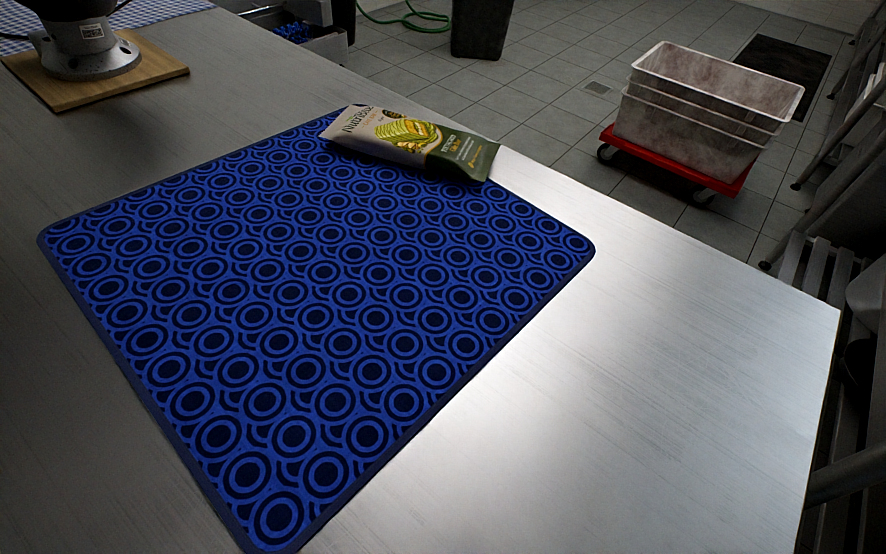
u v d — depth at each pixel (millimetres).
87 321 327
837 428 1090
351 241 400
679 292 394
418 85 2514
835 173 1831
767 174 2194
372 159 485
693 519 270
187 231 391
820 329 379
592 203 469
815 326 381
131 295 342
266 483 262
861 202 1530
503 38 2712
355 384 308
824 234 1653
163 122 503
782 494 285
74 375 299
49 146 458
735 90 1916
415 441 288
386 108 564
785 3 3842
